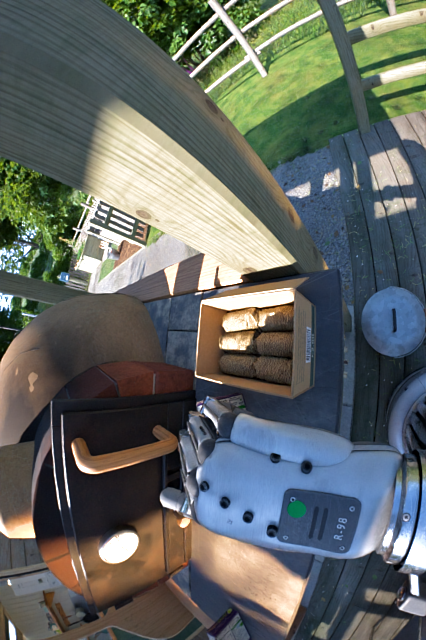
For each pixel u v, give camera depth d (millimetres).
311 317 210
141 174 108
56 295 727
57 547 117
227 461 93
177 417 293
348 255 1002
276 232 189
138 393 262
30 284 630
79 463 139
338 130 1114
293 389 158
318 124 1237
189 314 391
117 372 279
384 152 887
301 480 79
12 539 545
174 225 168
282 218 207
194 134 102
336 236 1061
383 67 843
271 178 194
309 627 489
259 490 81
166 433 241
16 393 242
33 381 260
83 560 127
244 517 77
